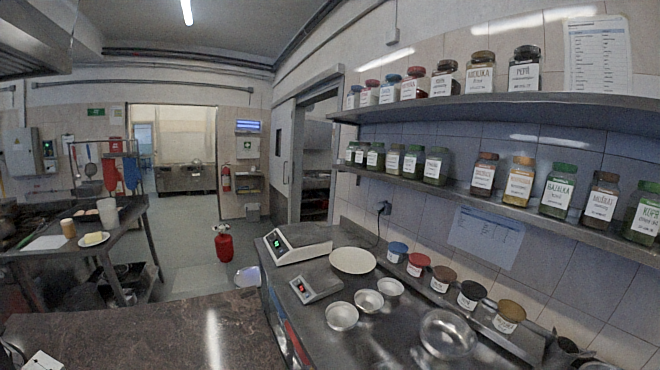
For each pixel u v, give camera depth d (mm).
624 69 205
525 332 443
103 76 1627
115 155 1132
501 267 601
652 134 164
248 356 529
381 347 510
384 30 990
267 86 3073
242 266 2095
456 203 766
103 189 1997
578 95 239
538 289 476
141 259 1798
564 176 415
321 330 567
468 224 722
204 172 4552
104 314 483
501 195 588
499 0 459
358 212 1367
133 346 424
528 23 406
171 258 1965
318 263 960
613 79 241
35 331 248
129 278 1223
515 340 424
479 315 555
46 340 255
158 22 1524
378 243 1145
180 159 4599
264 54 2796
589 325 309
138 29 1533
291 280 782
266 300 1251
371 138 1199
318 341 524
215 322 635
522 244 538
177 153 4517
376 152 939
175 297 1428
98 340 378
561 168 341
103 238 751
